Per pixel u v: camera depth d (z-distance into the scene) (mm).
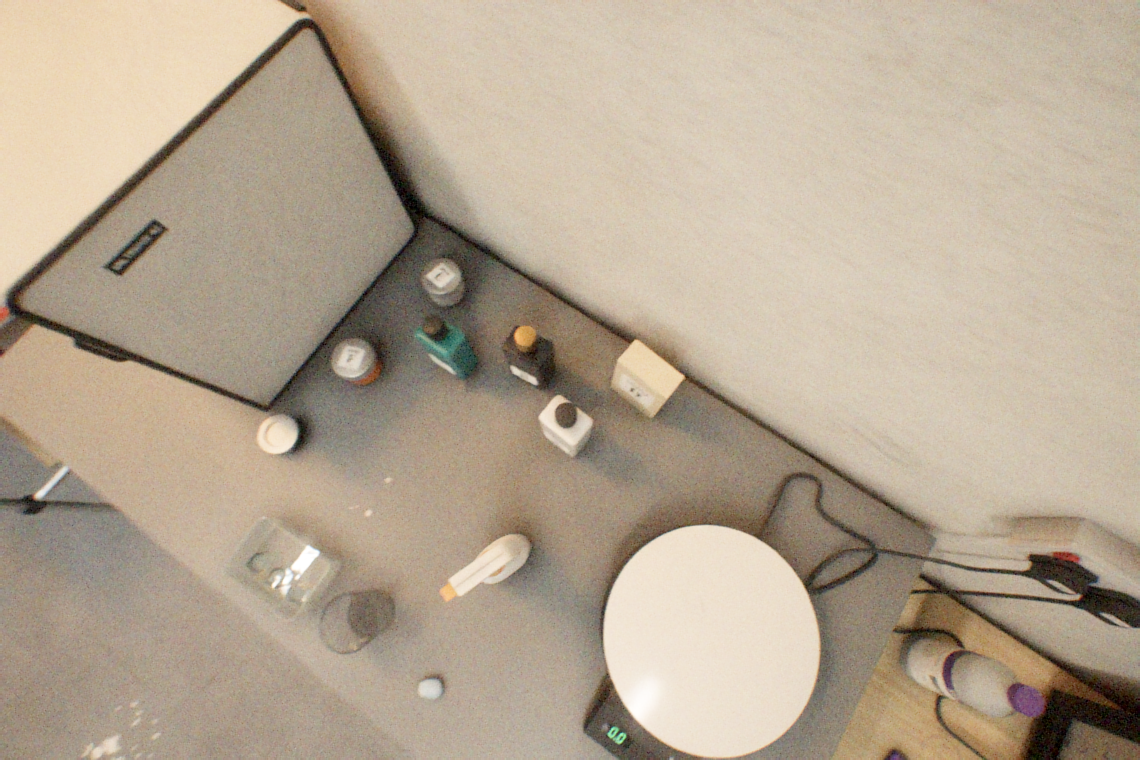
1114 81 254
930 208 365
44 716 1421
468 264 931
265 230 653
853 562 791
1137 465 453
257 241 652
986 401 498
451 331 752
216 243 603
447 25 506
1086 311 361
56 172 494
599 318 919
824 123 360
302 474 833
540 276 918
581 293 873
